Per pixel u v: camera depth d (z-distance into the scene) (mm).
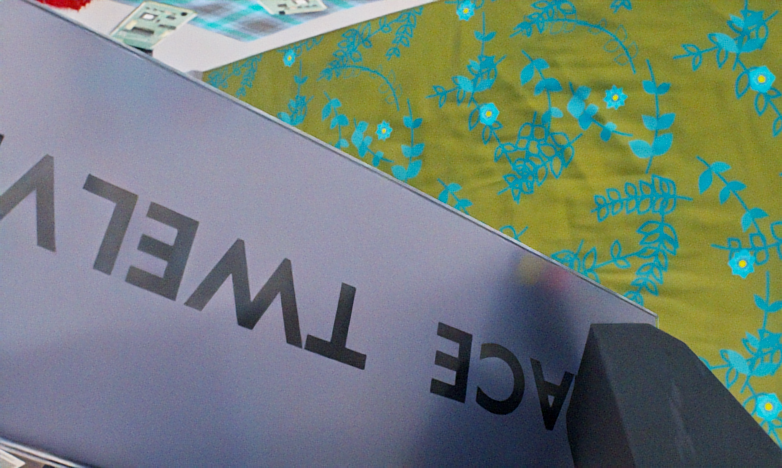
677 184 560
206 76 997
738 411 89
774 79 509
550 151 640
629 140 591
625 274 586
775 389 493
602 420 97
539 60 653
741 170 525
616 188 596
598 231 605
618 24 602
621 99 597
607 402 95
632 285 581
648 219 575
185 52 910
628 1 596
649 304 569
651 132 578
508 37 676
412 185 741
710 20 546
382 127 773
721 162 537
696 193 549
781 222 501
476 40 700
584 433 106
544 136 645
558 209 631
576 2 630
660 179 571
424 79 740
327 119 828
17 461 172
